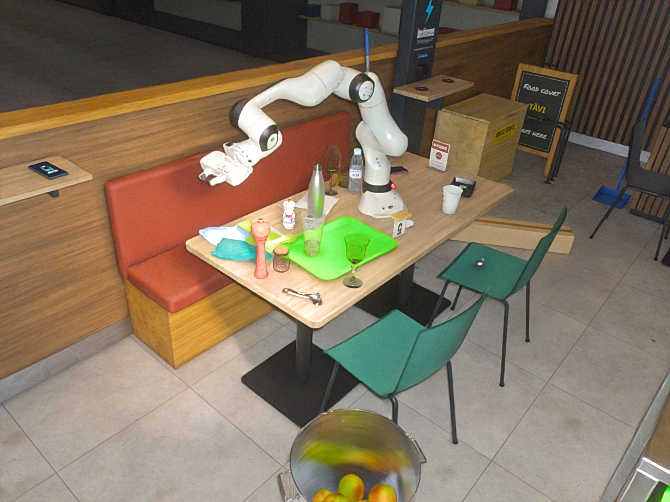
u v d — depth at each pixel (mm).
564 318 3004
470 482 2068
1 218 1975
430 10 3391
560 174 4847
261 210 2312
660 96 4957
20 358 2255
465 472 2105
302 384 2430
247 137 2767
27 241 2084
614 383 2584
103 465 2032
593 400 2480
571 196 4445
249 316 2756
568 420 2367
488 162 4260
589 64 5264
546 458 2186
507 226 3617
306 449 1724
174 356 2438
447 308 3015
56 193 1914
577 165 5069
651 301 3202
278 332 2750
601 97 5288
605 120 5354
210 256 1976
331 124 3132
